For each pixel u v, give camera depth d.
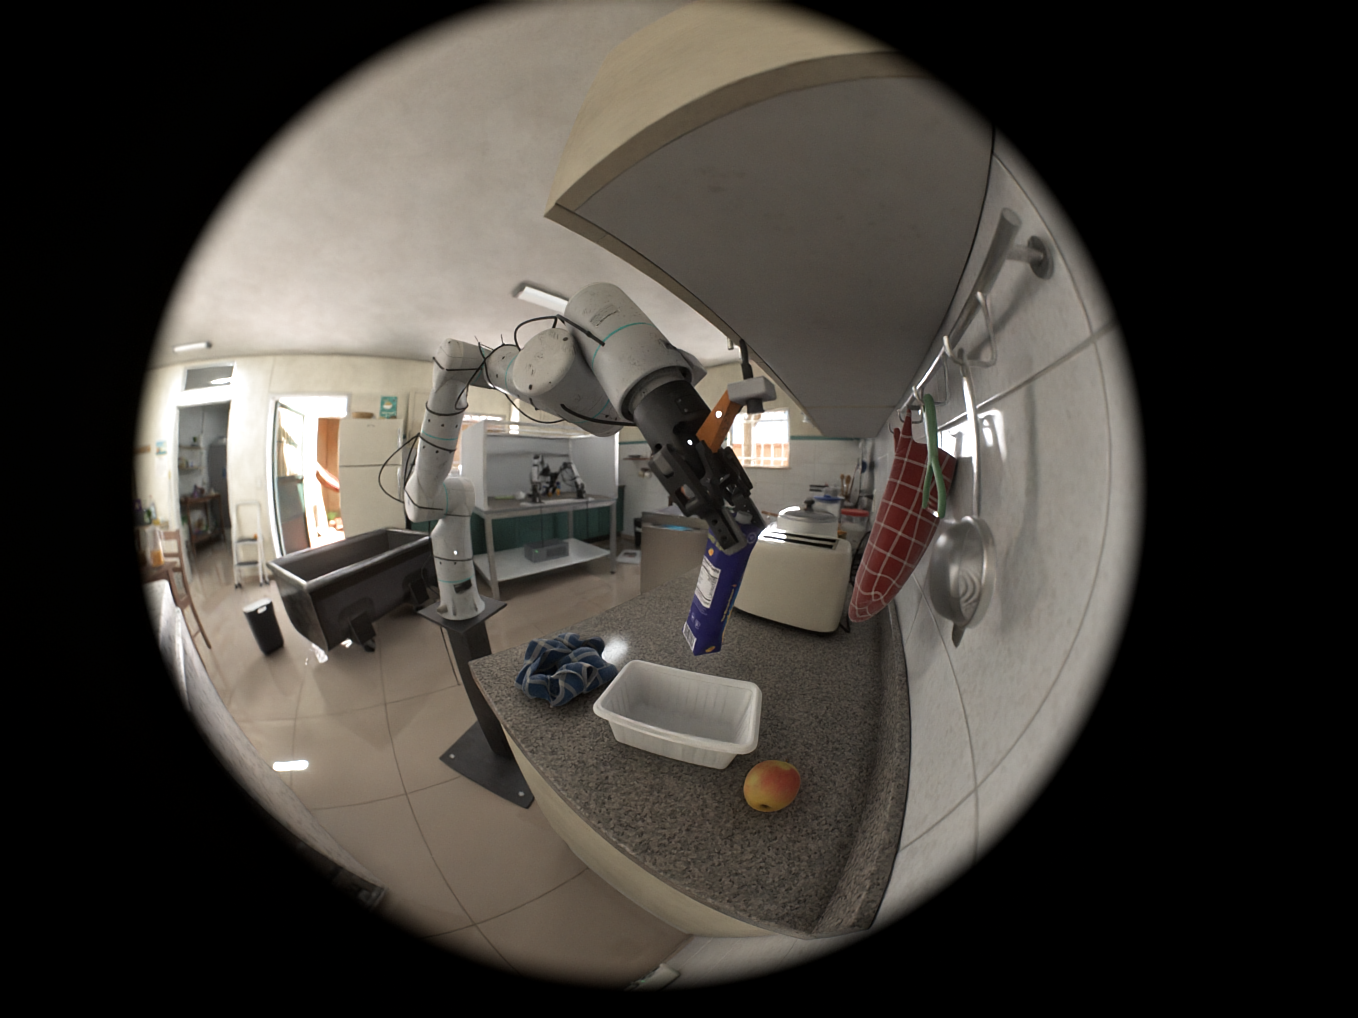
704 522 2.050
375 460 1.949
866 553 0.300
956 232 0.063
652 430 0.268
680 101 0.056
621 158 0.098
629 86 0.076
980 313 0.095
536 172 0.694
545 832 0.443
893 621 0.358
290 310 0.801
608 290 0.305
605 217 0.156
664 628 0.559
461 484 0.721
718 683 0.301
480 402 3.361
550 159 0.633
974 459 0.089
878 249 0.130
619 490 4.639
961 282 0.106
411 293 1.379
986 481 0.131
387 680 0.965
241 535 0.951
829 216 0.118
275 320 0.761
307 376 1.562
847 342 0.320
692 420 0.257
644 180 0.118
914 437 0.410
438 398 0.534
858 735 0.207
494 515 2.108
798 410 2.796
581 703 0.334
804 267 0.190
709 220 0.155
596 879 0.278
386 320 1.606
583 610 2.240
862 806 0.103
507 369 0.479
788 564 0.518
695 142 0.083
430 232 0.880
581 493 2.749
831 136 0.051
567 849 0.387
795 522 0.860
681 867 0.092
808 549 0.495
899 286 0.163
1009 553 0.084
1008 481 0.094
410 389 2.417
